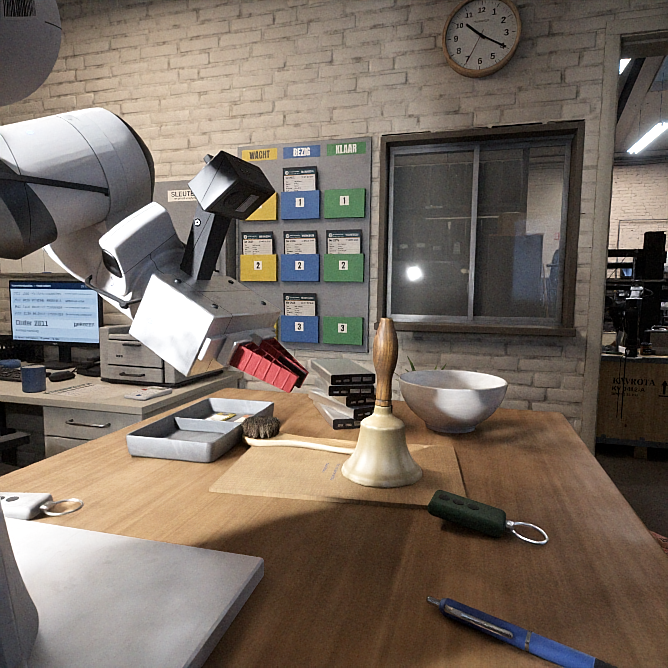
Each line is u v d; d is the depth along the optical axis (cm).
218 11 221.2
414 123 202.0
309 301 217.8
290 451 55.4
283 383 43.2
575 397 194.3
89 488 45.6
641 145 840.6
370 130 207.2
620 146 939.3
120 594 27.7
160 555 31.8
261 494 44.3
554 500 44.1
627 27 176.9
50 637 24.3
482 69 188.7
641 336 415.9
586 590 30.9
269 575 32.1
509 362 200.1
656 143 920.5
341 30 207.0
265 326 49.5
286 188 216.5
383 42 202.6
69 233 43.4
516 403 200.8
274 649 25.5
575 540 37.1
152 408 166.5
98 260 46.0
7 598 20.7
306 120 214.4
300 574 32.2
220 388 215.8
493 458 55.1
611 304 336.4
